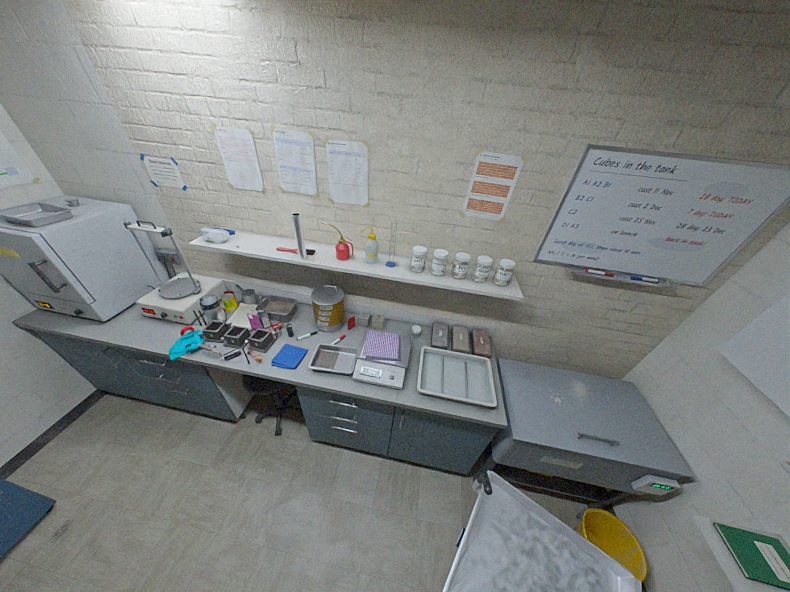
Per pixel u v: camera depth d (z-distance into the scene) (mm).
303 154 1296
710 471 1239
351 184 1342
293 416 2140
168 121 1319
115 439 1907
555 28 900
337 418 1557
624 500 1653
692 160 1037
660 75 923
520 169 1169
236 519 1609
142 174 1528
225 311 1788
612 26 875
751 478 1096
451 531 1642
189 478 1755
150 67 1189
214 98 1219
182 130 1334
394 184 1309
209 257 1830
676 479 1378
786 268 1098
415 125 1142
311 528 1602
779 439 1035
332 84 1107
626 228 1229
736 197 1083
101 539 1496
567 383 1629
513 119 1070
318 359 1526
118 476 1734
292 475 1814
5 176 1474
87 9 1101
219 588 1385
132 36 1130
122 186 1603
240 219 1595
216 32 1071
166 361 1572
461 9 912
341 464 1891
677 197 1120
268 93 1168
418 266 1379
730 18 822
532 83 994
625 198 1156
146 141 1403
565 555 1083
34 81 1318
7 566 1389
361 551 1539
